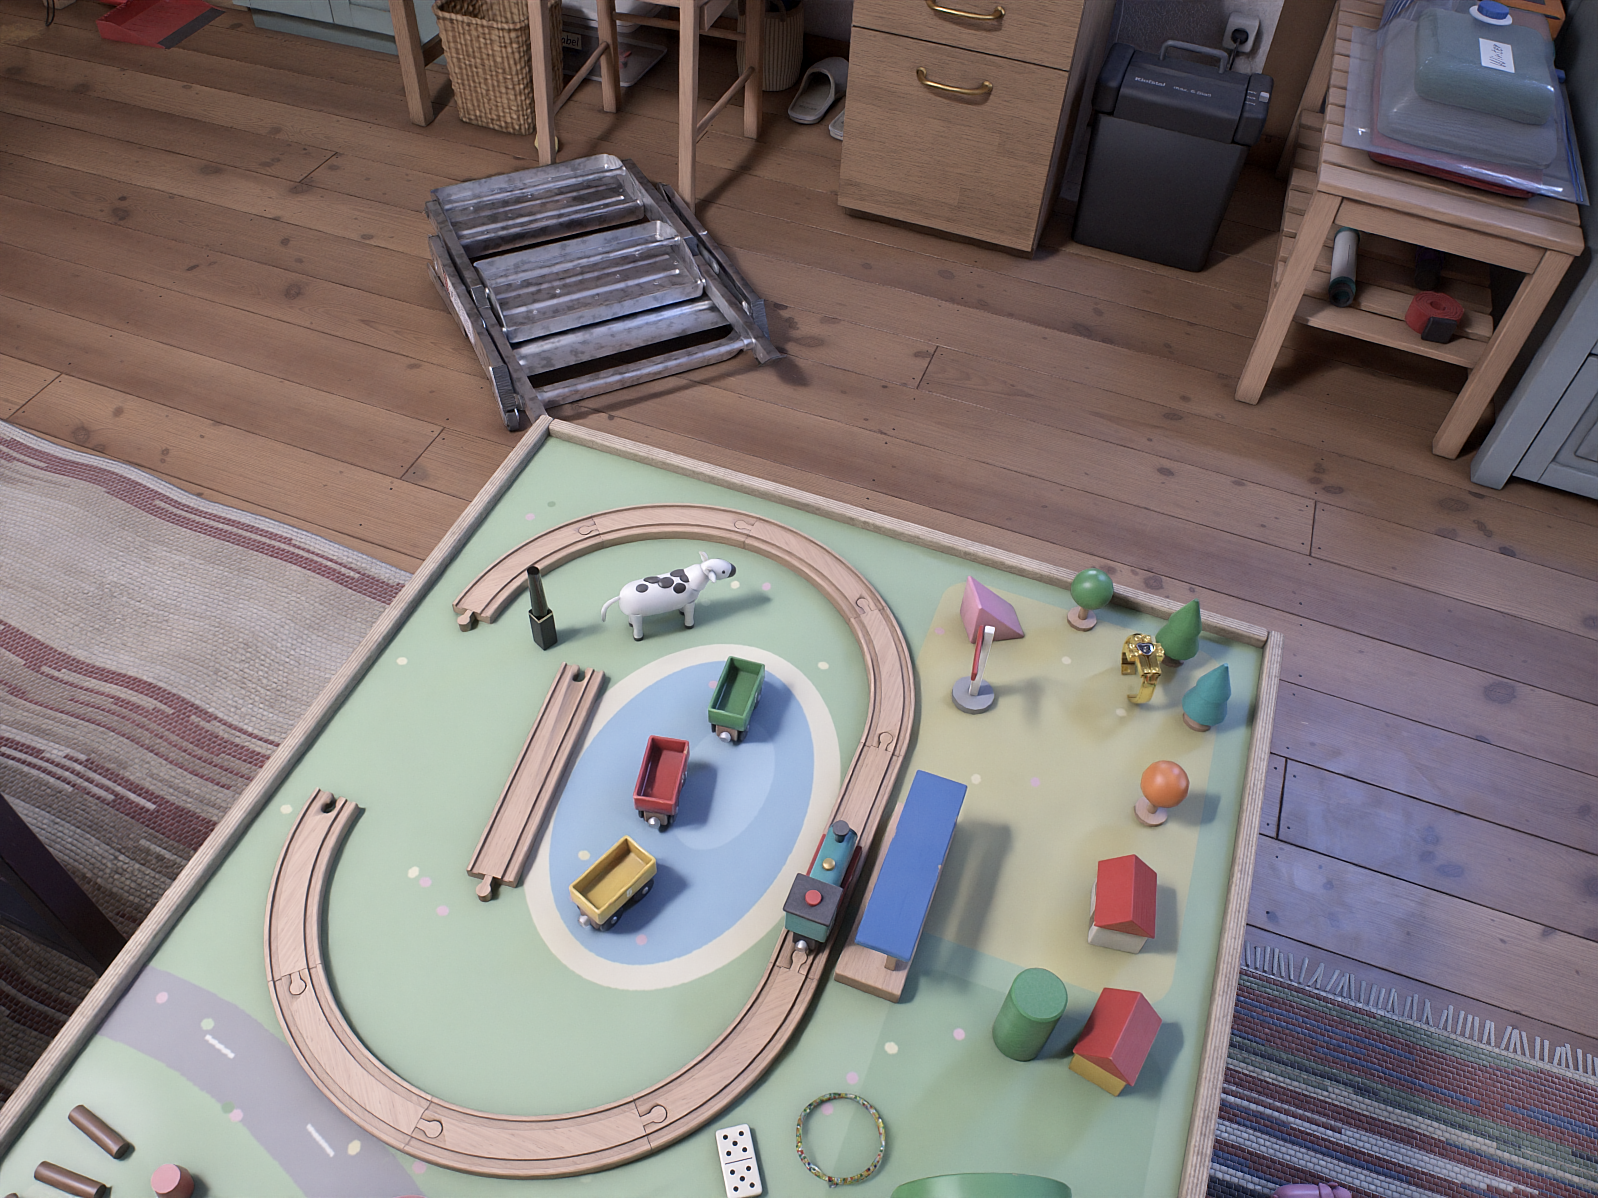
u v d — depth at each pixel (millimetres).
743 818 994
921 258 2469
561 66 2760
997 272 2450
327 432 2041
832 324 2305
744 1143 816
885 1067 863
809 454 2058
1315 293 2155
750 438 2078
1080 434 2129
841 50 2972
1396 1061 1397
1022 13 2080
